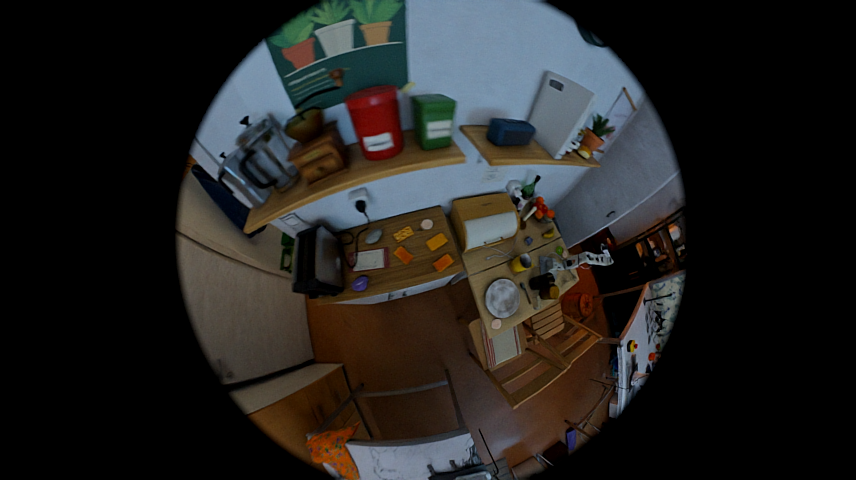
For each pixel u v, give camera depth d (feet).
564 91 0.637
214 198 1.090
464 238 2.258
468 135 1.192
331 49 0.363
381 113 0.664
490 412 2.613
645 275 1.874
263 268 2.617
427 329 4.000
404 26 0.371
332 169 0.862
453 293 4.488
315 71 0.447
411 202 2.242
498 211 2.316
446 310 4.260
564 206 3.877
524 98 1.001
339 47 0.374
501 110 1.145
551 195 3.469
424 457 0.719
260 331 1.756
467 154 1.663
